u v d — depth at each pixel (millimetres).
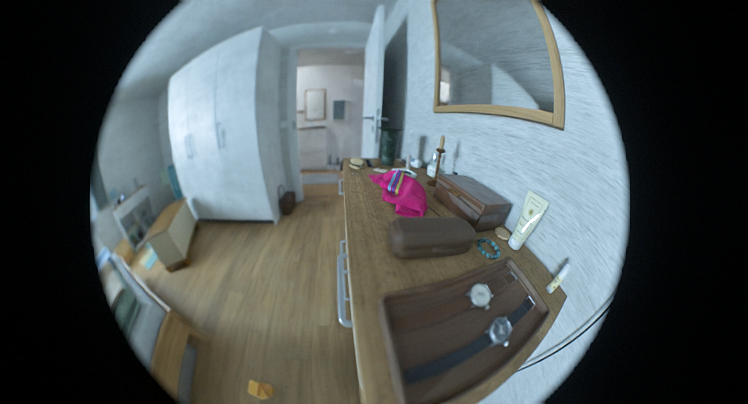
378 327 136
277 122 1440
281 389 298
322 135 2940
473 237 209
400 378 71
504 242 248
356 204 386
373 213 352
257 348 477
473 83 323
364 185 500
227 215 1378
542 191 183
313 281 991
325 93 2697
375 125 913
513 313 103
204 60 482
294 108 1461
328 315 772
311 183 2622
